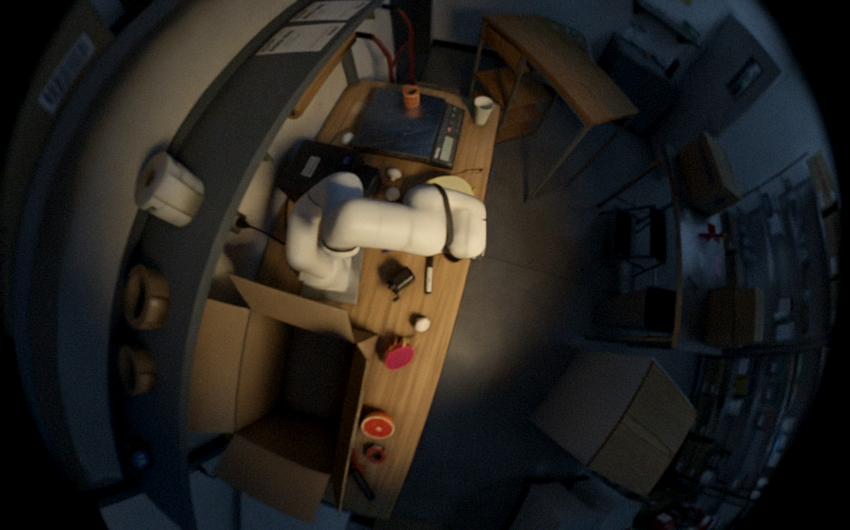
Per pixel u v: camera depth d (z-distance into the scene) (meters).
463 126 1.013
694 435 1.167
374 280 0.850
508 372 1.591
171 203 0.294
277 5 0.479
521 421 1.489
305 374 0.762
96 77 0.057
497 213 1.889
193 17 0.266
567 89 1.012
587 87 1.028
